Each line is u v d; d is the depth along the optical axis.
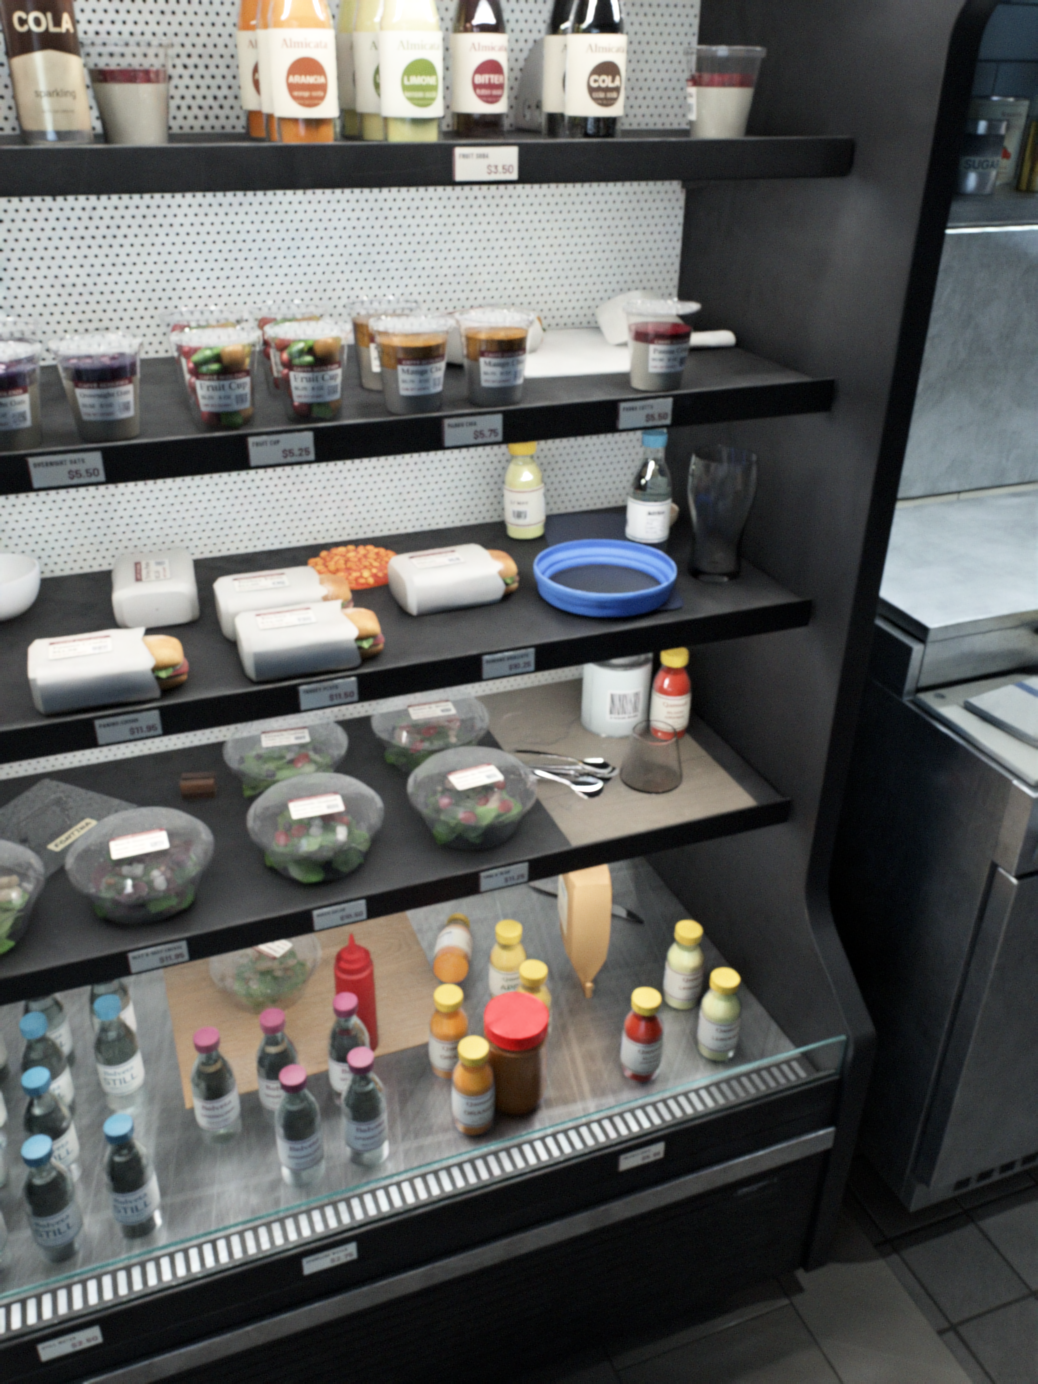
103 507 1.485
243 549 1.579
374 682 1.267
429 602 1.393
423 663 1.279
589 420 1.238
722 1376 1.683
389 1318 1.447
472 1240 1.438
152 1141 1.517
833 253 1.303
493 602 1.434
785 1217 1.680
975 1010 1.590
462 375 1.358
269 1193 1.450
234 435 1.108
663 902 1.959
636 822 1.527
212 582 1.487
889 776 1.678
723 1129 1.524
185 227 1.370
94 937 1.318
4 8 0.948
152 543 1.530
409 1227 1.381
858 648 1.413
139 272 1.397
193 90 1.309
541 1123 1.550
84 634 1.350
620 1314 1.638
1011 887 1.484
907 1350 1.720
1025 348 2.050
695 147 1.174
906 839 1.665
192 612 1.370
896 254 1.207
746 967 1.777
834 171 1.241
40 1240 1.338
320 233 1.428
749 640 1.610
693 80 1.202
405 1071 1.627
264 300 1.464
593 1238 1.528
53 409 1.208
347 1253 1.360
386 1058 1.647
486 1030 1.517
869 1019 1.551
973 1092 1.672
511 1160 1.493
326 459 1.152
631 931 1.893
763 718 1.609
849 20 1.216
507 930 1.684
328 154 1.053
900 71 1.159
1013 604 1.644
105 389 1.074
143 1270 1.352
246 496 1.572
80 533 1.490
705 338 1.477
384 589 1.474
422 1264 1.416
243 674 1.267
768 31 1.347
